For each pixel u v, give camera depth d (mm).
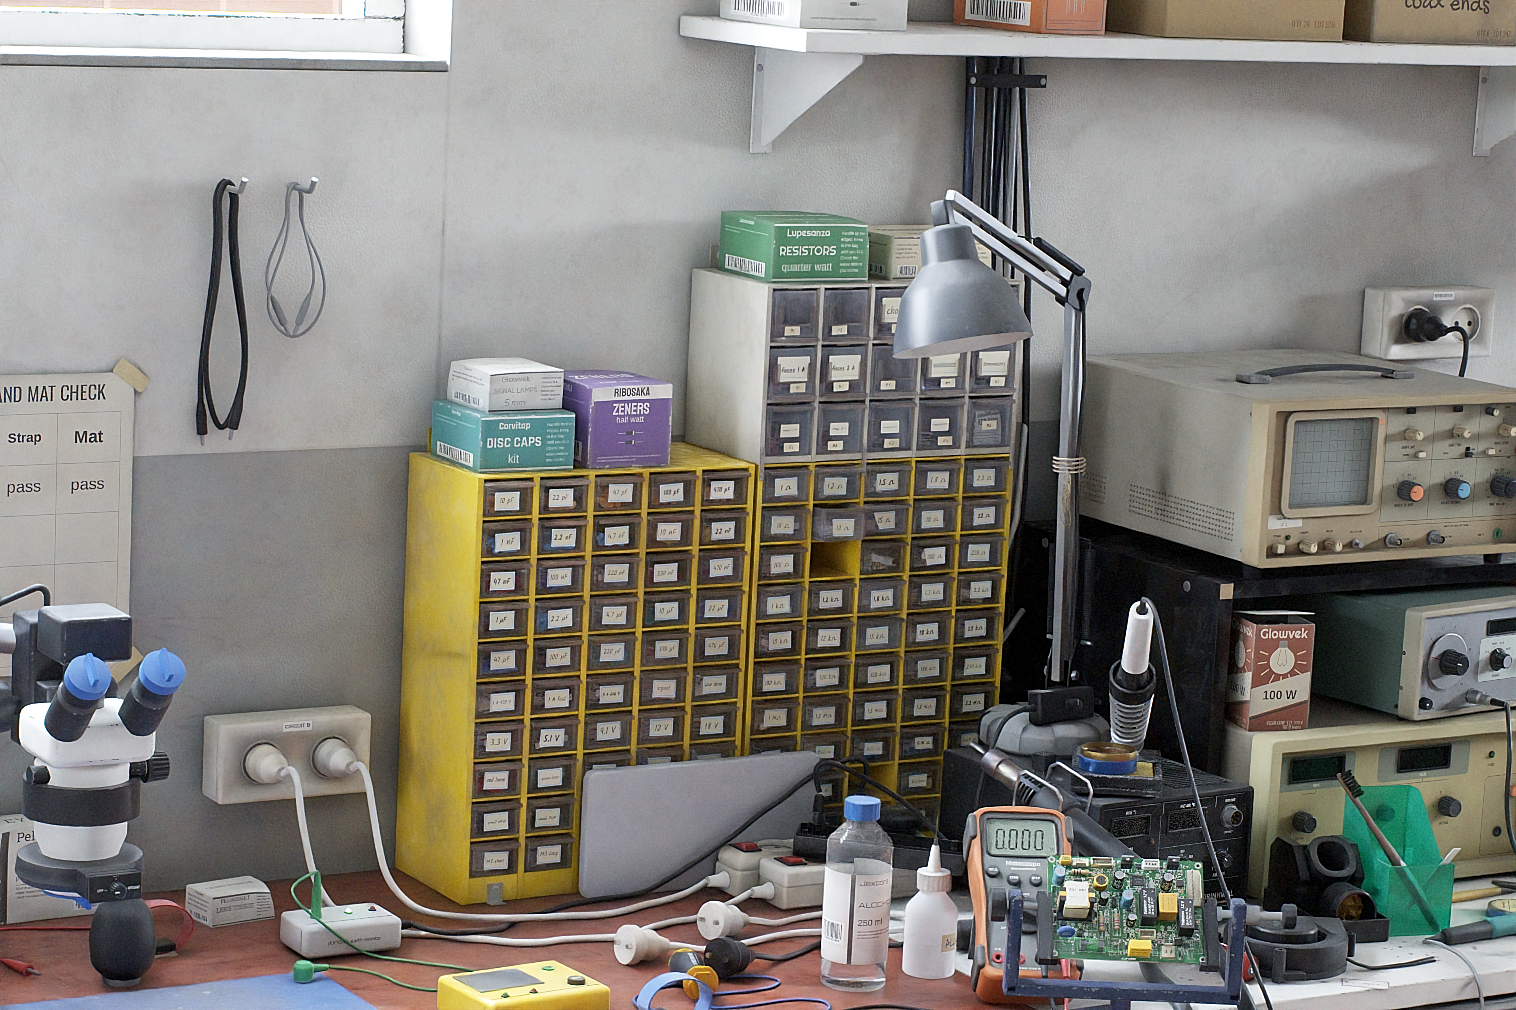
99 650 3087
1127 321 4176
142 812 3679
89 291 3563
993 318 3527
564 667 3717
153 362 3607
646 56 3819
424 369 3752
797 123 3921
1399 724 3910
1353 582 3930
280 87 3625
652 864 3770
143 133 3563
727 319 3824
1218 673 3852
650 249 3858
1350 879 3785
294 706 3742
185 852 3709
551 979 3350
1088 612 3874
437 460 3711
